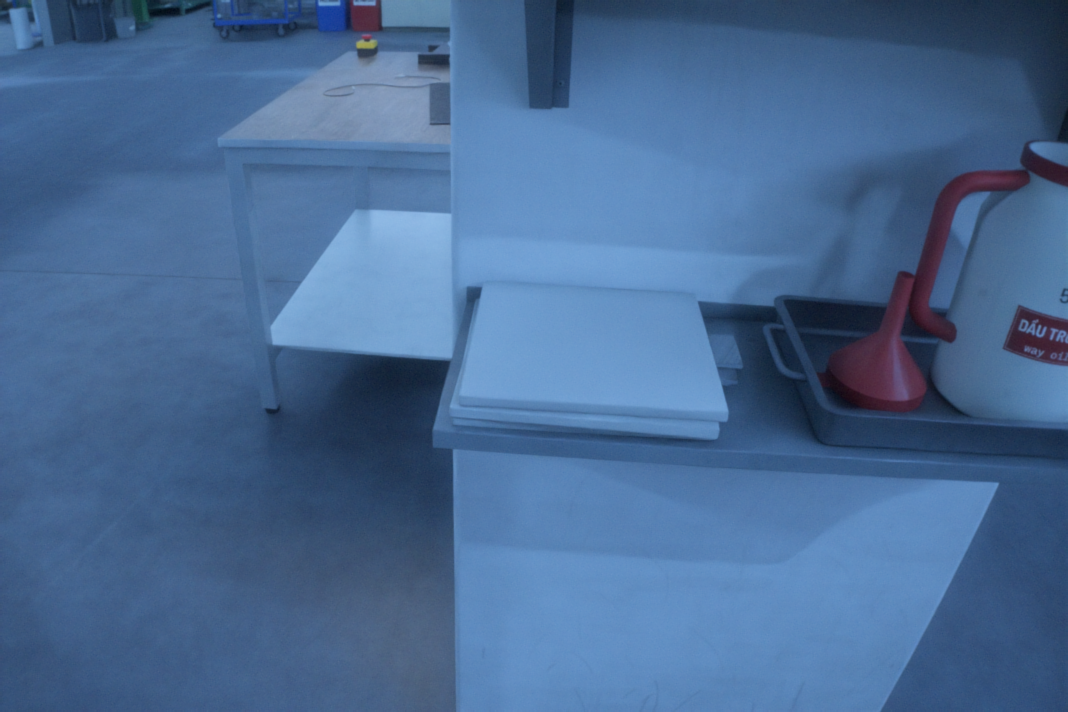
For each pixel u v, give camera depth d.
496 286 0.938
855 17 0.752
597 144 0.862
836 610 1.212
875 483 1.068
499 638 1.326
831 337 0.912
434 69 2.828
